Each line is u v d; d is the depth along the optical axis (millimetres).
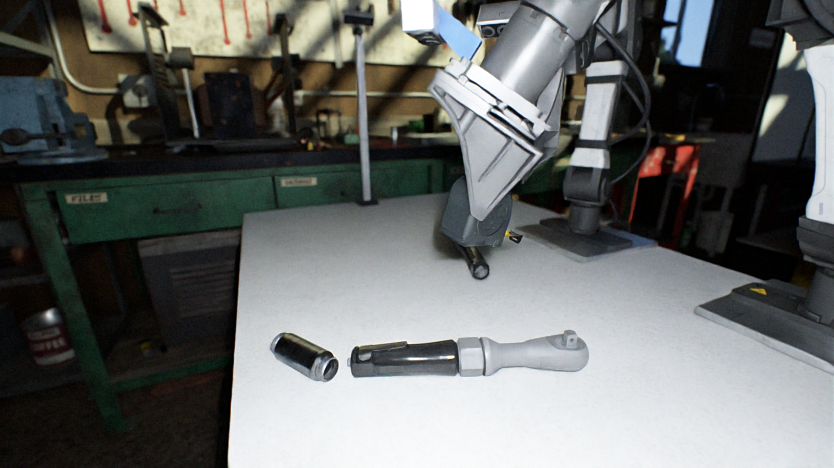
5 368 1314
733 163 2391
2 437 1170
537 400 348
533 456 291
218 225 1132
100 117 1460
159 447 1140
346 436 310
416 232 844
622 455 290
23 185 912
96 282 1619
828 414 326
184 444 1150
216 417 1255
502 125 267
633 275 614
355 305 524
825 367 378
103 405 1140
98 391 1122
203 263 1250
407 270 640
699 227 2799
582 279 601
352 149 1191
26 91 789
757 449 294
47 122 828
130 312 1705
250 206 1154
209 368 1249
